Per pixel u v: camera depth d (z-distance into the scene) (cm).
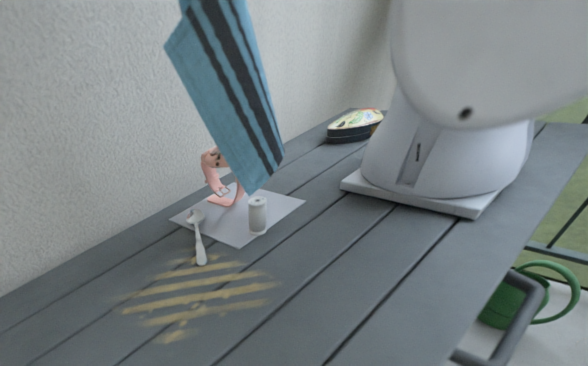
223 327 30.7
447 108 21.0
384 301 30.2
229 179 54.2
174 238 43.4
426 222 37.8
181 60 32.1
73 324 34.0
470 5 17.5
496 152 34.3
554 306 92.9
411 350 26.0
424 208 39.9
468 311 27.9
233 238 41.0
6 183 38.7
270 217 43.3
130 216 53.0
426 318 28.0
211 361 28.1
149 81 44.3
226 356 28.3
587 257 88.6
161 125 48.7
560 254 91.1
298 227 41.1
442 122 21.9
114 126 44.0
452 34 18.6
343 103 78.9
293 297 32.3
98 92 40.6
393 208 41.4
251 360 27.5
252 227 40.0
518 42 17.7
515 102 19.4
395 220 39.0
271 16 52.5
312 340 28.1
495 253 32.5
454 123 21.6
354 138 57.2
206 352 28.8
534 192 38.9
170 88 46.8
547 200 37.4
